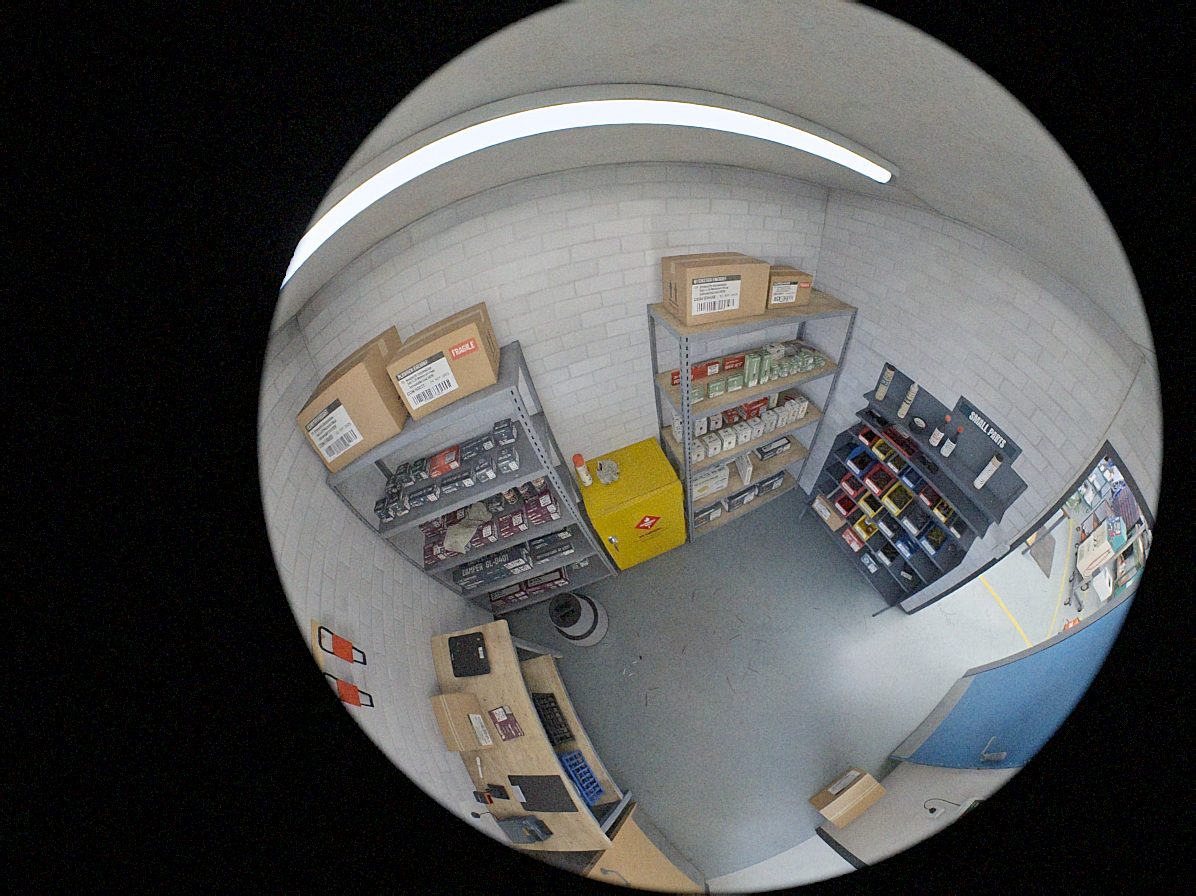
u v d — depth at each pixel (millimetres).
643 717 1396
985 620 1645
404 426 740
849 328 1719
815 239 1633
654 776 1042
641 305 1425
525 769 526
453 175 326
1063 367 605
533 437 1074
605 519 1634
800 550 2418
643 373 1706
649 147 648
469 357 801
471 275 865
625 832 471
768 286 1352
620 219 1075
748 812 810
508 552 1554
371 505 834
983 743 421
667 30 78
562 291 1162
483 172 425
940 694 1273
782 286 1370
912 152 311
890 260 1300
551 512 1450
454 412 810
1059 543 1968
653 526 1946
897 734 1124
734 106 273
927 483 1556
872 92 149
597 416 1723
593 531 1918
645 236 1187
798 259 1689
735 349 1948
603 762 1073
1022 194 180
